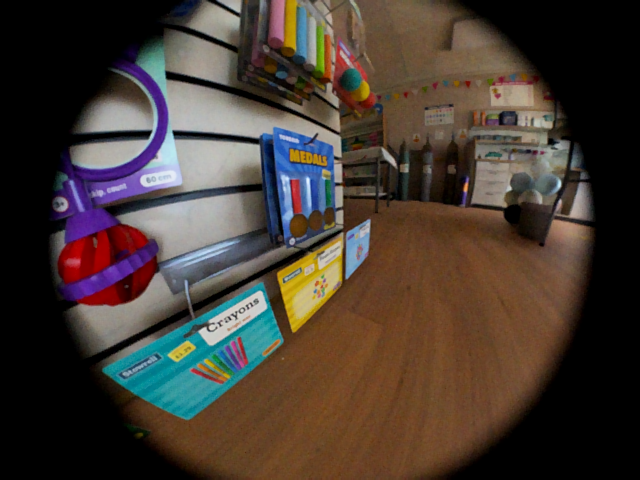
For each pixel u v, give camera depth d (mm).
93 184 63
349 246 380
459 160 2190
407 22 905
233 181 233
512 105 1186
